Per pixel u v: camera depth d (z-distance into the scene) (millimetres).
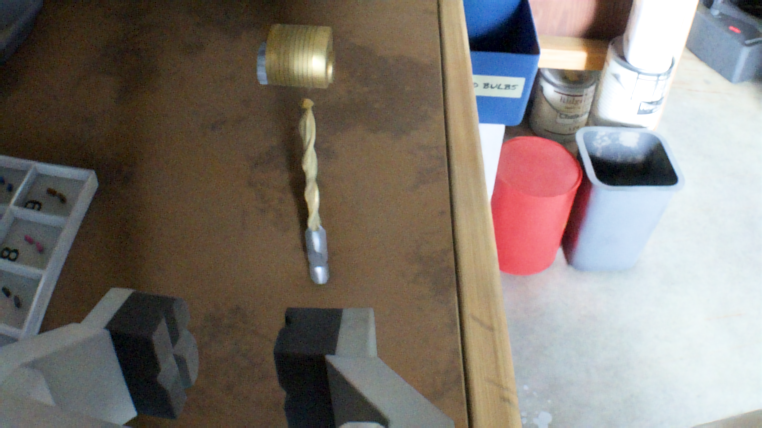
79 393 65
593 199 1236
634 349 1192
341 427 61
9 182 205
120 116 264
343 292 207
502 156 1298
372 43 354
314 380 79
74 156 233
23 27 290
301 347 80
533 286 1319
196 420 150
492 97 817
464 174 271
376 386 71
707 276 1389
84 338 69
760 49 2163
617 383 1114
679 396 1090
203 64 312
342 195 248
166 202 225
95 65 295
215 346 175
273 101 294
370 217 240
